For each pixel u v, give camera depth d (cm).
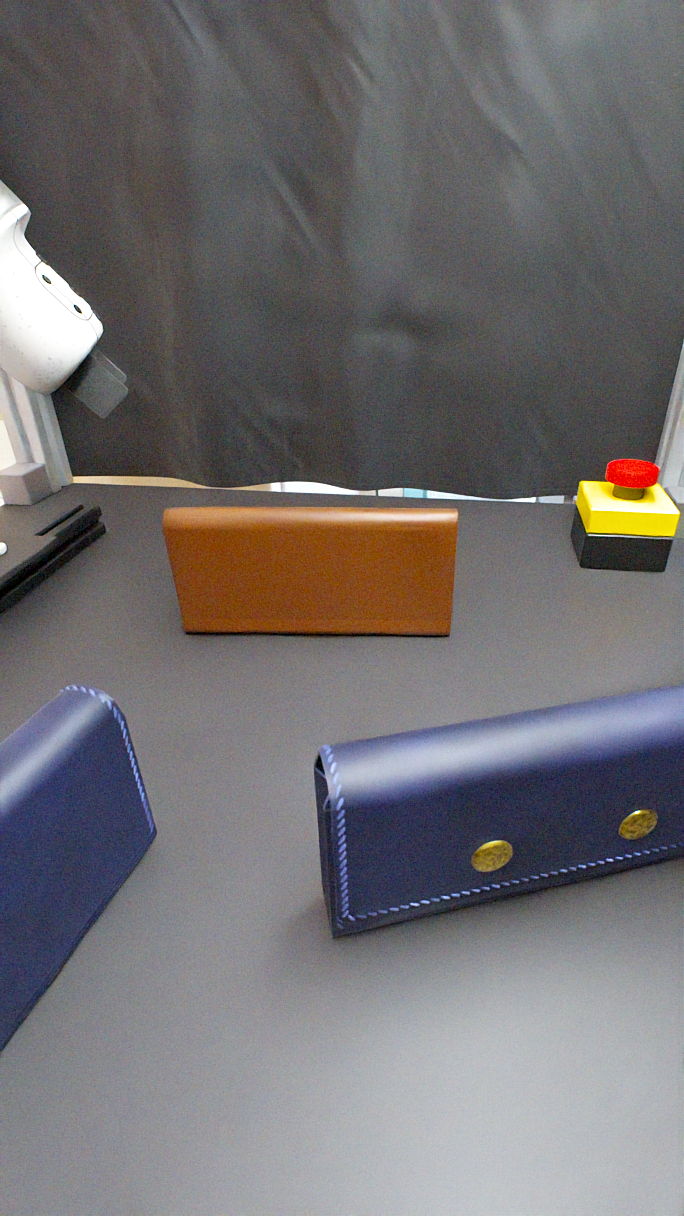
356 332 61.1
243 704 37.5
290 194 57.5
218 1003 22.7
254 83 53.5
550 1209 17.6
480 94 50.3
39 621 46.5
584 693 37.6
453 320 59.3
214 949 24.4
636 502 50.0
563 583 49.7
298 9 50.4
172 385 67.9
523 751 21.3
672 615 45.1
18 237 27.4
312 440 69.5
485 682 38.8
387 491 141.1
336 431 67.2
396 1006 22.4
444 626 42.5
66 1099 20.2
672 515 48.3
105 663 41.5
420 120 52.7
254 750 34.0
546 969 23.5
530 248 54.3
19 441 68.4
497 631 43.8
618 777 22.4
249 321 63.2
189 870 27.6
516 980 23.1
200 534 39.6
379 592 41.3
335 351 62.9
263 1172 18.5
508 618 45.3
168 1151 19.0
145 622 46.0
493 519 61.4
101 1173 18.6
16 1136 19.4
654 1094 20.0
